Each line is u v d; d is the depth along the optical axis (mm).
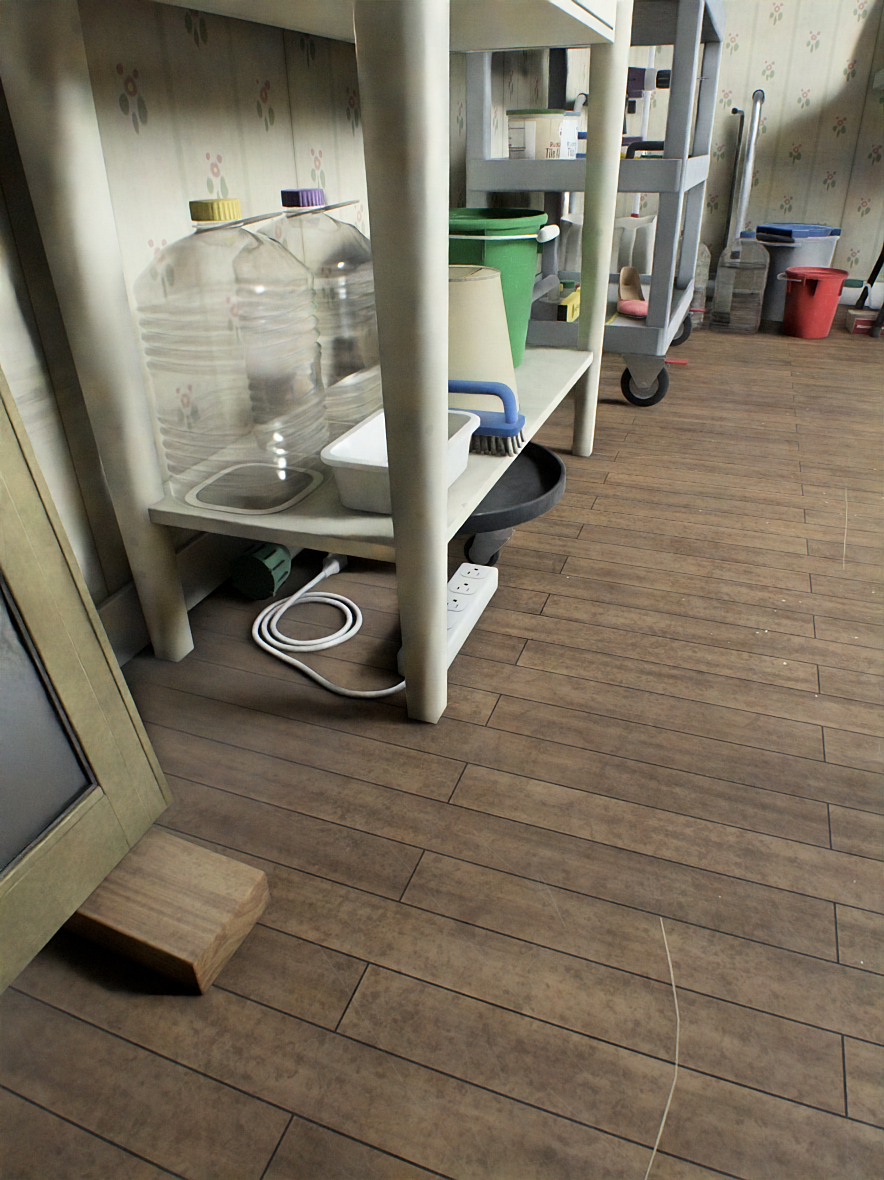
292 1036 520
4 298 685
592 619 971
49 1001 542
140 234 828
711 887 620
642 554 1120
